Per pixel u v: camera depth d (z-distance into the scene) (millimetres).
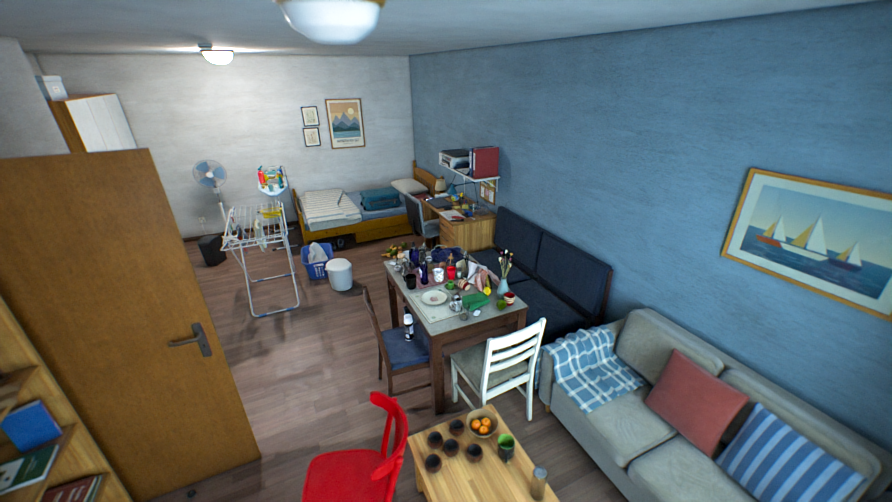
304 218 5171
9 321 1489
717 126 2025
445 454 1973
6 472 1511
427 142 5907
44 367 1605
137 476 2122
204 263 4942
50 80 3488
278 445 2526
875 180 1532
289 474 2344
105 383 1856
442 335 2416
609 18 1782
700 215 2202
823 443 1634
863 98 1518
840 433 1706
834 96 1592
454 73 4632
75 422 1741
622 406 2262
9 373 1530
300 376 3091
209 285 4431
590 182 2936
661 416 2147
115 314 1755
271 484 2289
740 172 1968
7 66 2296
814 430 1674
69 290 1644
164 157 5079
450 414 2730
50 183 1481
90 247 1615
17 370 1559
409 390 2690
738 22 1848
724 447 2005
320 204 5386
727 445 2000
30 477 1491
